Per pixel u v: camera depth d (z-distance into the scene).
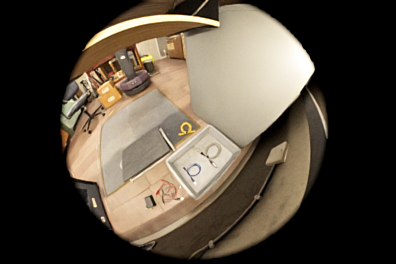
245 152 0.511
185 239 0.120
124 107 0.920
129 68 0.796
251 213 0.095
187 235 0.139
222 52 0.226
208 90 0.424
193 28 0.156
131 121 0.751
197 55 0.315
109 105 0.995
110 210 0.254
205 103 0.522
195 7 0.105
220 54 0.237
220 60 0.256
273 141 0.262
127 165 0.400
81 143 0.596
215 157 0.499
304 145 0.087
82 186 0.191
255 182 0.183
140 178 0.440
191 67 0.402
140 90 1.061
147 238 0.173
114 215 0.239
